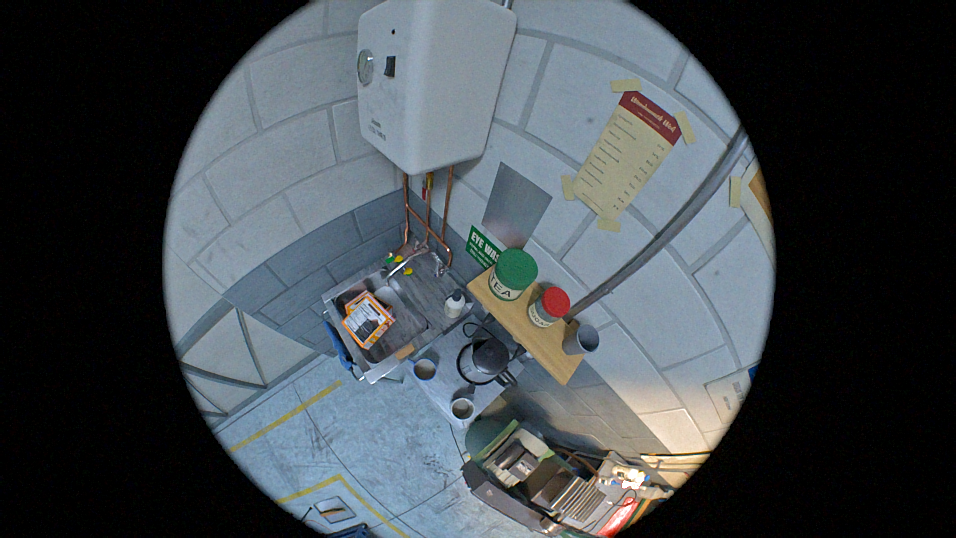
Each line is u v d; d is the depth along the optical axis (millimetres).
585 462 450
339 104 370
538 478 459
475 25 156
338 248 749
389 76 210
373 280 956
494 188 462
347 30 206
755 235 82
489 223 540
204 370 370
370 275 917
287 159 367
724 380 145
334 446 932
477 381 671
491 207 503
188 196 144
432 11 114
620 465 491
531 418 1198
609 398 487
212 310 385
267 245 468
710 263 167
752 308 98
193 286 281
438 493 882
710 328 184
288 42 133
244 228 363
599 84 182
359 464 902
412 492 852
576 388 609
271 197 395
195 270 237
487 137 398
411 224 966
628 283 316
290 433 850
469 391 661
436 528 649
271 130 275
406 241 1028
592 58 159
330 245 705
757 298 88
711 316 181
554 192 357
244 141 229
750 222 86
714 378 173
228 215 295
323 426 1001
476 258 675
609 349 419
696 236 178
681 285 225
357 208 693
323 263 732
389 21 138
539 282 513
